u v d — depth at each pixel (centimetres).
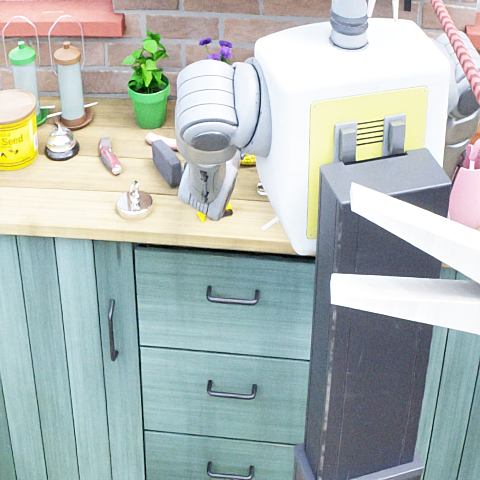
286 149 146.0
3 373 270.7
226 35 257.4
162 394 259.3
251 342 242.0
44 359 263.8
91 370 261.4
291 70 142.4
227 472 268.2
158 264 237.2
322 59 144.0
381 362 155.4
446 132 159.5
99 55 271.5
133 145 257.4
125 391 262.2
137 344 252.5
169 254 234.7
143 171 248.0
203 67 150.8
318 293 155.0
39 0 275.7
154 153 246.9
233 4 251.8
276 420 253.4
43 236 242.0
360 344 152.7
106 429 271.7
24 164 255.9
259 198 233.8
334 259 144.5
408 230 22.5
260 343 241.4
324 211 145.8
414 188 138.2
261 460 262.4
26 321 258.5
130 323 249.3
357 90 141.7
